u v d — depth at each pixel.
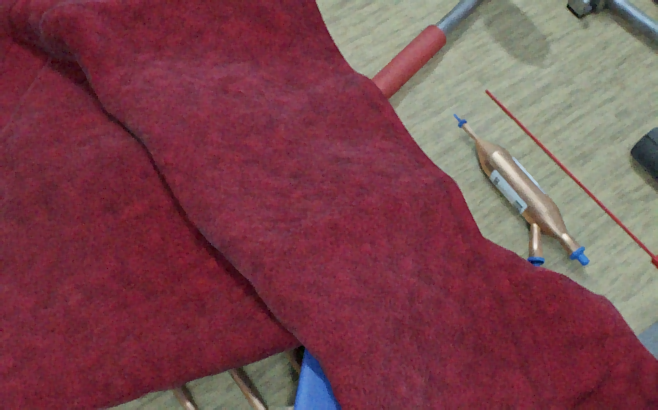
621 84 0.515
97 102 0.471
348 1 0.531
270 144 0.448
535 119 0.500
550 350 0.420
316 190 0.425
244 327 0.395
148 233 0.432
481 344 0.415
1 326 0.412
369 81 0.480
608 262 0.462
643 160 0.477
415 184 0.434
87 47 0.460
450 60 0.515
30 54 0.486
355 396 0.367
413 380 0.392
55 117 0.459
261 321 0.394
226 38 0.500
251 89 0.472
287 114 0.468
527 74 0.514
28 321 0.418
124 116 0.449
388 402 0.377
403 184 0.433
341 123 0.466
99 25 0.469
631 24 0.529
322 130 0.463
